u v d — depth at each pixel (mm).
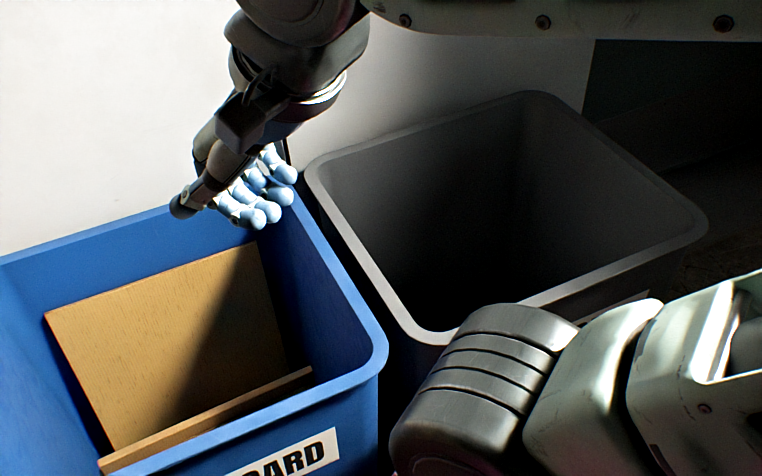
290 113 385
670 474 355
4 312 912
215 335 1087
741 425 318
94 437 1126
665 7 233
